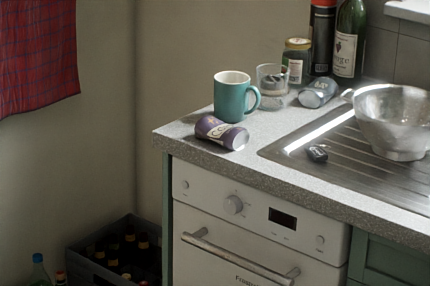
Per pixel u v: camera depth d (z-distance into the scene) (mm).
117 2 2685
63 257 2832
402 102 1979
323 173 1799
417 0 2181
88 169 2805
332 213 1719
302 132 1975
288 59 2187
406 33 2181
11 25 2285
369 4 2221
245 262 1866
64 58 2473
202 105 2709
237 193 1890
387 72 2253
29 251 2699
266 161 1846
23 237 2661
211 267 2023
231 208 1885
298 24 2389
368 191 1731
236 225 1933
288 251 1857
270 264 1902
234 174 1850
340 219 1711
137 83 2859
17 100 2377
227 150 1887
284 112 2079
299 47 2171
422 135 1797
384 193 1728
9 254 2633
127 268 2937
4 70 2315
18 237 2643
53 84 2458
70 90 2517
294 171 1808
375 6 2212
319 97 2089
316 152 1866
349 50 2191
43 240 2735
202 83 2680
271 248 1885
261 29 2474
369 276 1763
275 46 2462
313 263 1824
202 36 2619
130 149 2940
